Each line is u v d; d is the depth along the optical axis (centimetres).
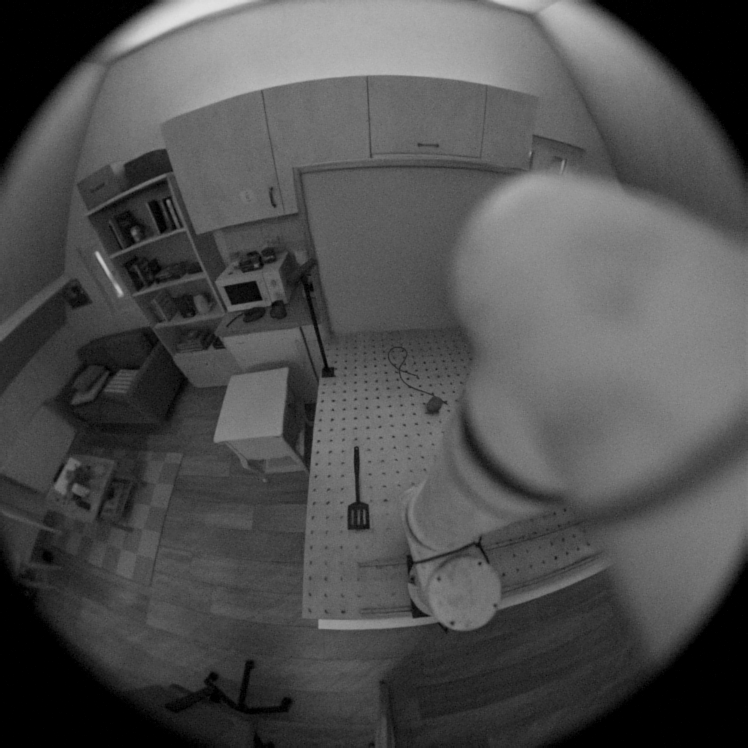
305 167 75.9
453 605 35.1
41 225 79.4
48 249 97.4
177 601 96.6
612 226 5.9
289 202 114.2
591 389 6.3
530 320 8.6
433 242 104.2
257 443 119.3
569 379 7.1
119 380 163.8
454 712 59.8
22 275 81.8
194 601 98.9
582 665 62.1
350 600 56.5
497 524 19.6
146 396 162.9
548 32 58.2
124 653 62.4
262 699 64.2
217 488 155.0
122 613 80.6
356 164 76.8
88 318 170.3
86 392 154.6
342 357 128.3
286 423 129.1
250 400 126.3
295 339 150.8
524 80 85.4
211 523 136.7
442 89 77.5
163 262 151.4
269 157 95.7
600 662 59.6
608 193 6.7
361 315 132.7
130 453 169.0
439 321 138.4
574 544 59.6
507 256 9.6
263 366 165.7
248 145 89.4
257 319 145.1
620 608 77.7
